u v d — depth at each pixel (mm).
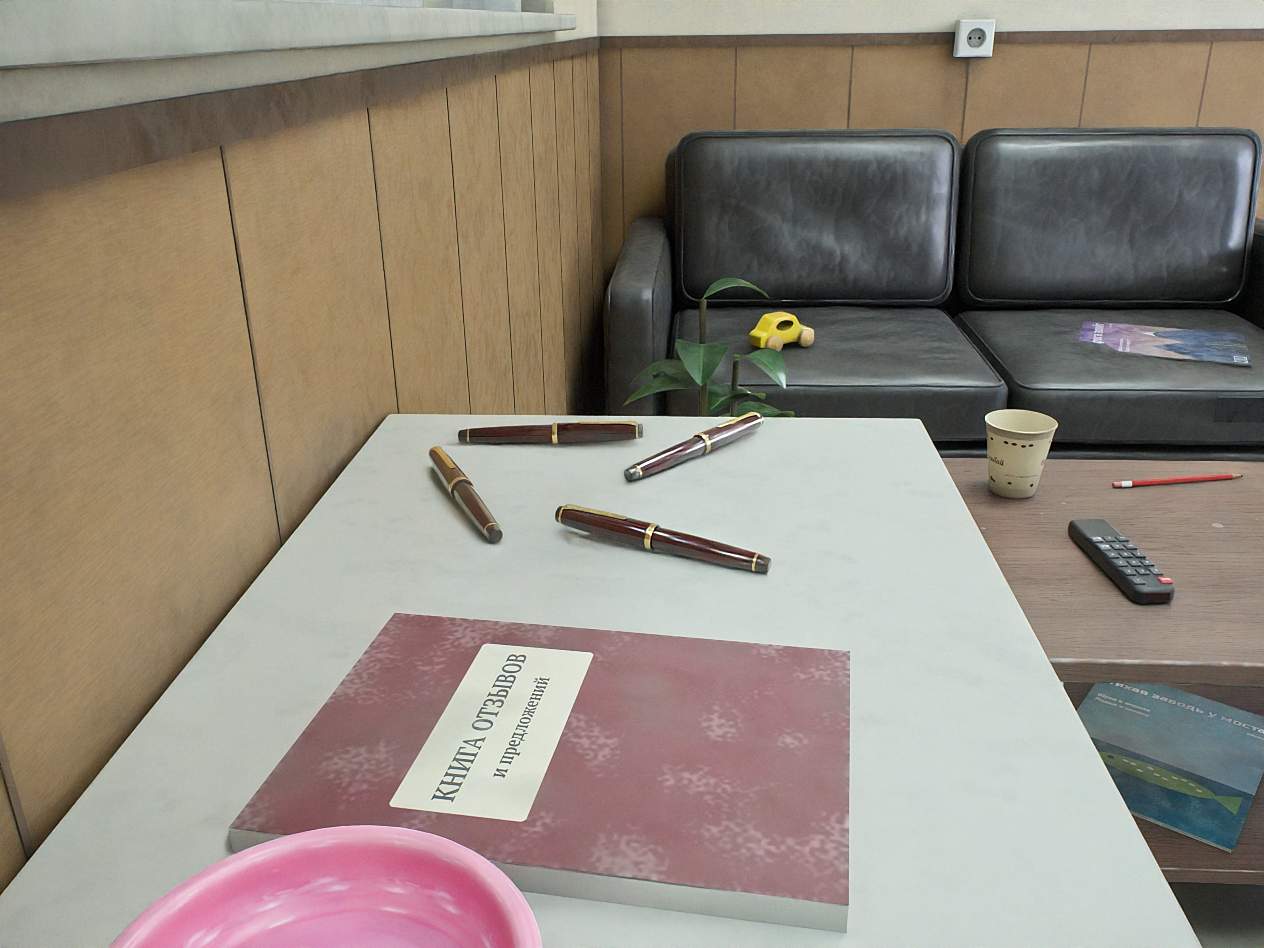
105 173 423
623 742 417
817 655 472
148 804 404
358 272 748
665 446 738
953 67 2347
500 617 528
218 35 451
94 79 422
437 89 945
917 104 2380
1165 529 1240
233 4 466
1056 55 2326
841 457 715
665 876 351
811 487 670
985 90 2361
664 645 480
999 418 1348
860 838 383
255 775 419
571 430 734
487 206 1188
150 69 465
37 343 388
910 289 2245
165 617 483
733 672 460
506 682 455
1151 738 1317
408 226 872
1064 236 2201
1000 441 1297
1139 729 1334
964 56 2297
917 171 2188
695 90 2396
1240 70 2316
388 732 424
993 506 1304
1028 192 2182
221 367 537
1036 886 361
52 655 399
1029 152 2172
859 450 727
